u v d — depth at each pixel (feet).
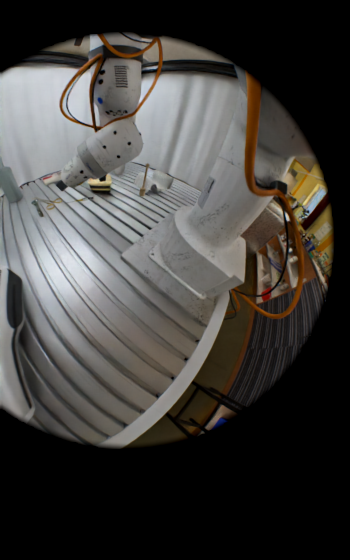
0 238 0.702
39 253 0.671
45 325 0.417
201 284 0.475
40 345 0.353
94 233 0.822
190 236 0.460
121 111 0.391
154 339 0.436
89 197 1.131
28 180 1.418
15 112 0.606
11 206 0.994
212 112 0.787
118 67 0.177
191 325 0.472
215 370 1.672
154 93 1.030
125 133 0.430
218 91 0.522
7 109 0.513
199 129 1.084
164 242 0.631
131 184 1.402
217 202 0.328
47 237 0.761
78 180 0.610
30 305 0.461
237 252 0.427
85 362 0.343
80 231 0.824
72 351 0.389
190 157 1.458
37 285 0.539
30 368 0.259
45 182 1.278
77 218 0.912
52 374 0.272
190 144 1.312
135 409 0.207
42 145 1.237
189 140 1.275
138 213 1.012
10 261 0.596
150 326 0.475
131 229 0.919
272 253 3.435
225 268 0.367
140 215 0.997
